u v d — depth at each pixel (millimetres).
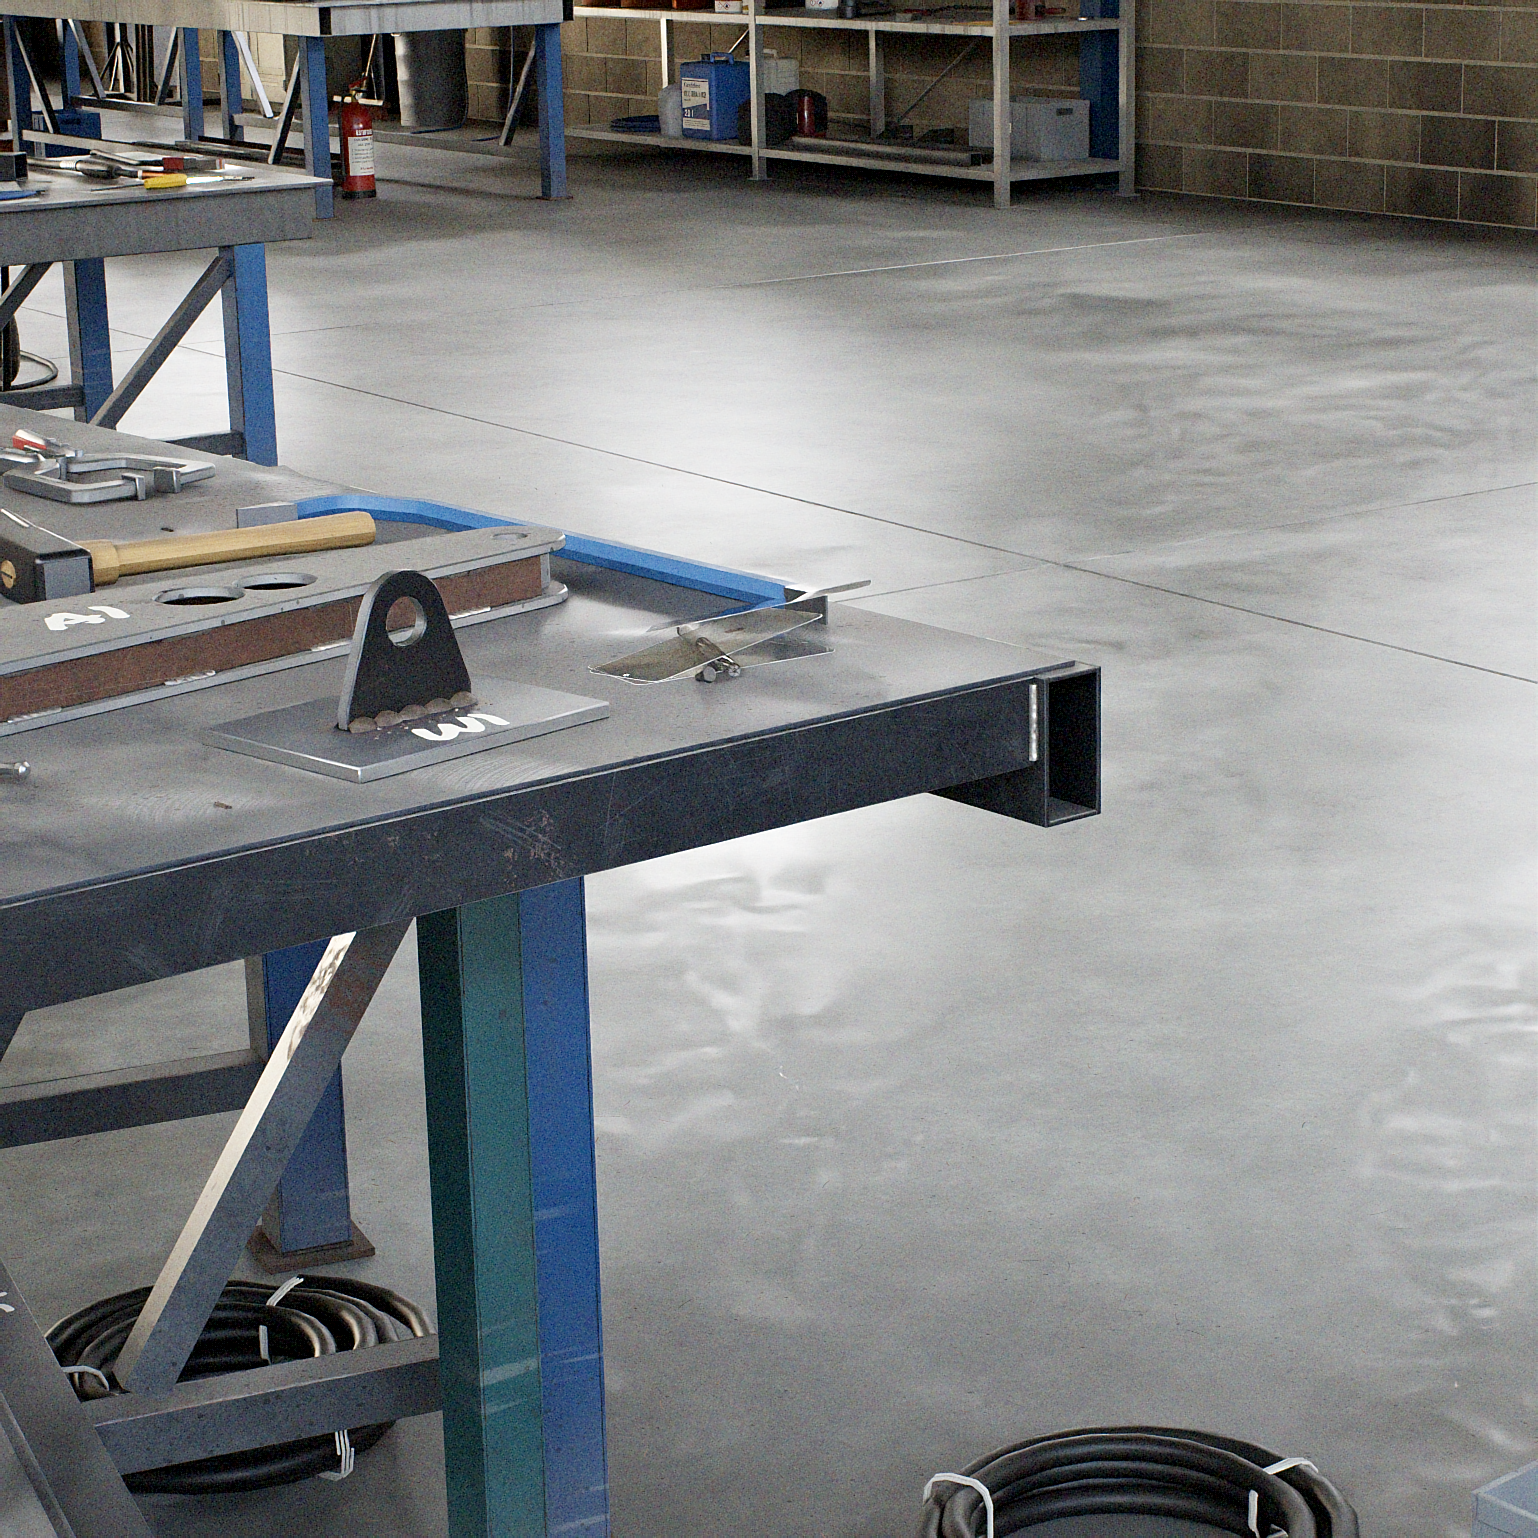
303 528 2578
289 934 1900
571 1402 3014
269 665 2257
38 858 1857
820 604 2357
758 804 2093
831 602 2426
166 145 16710
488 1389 2776
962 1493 3037
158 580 2558
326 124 14193
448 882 1961
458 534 2460
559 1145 2951
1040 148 14421
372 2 14021
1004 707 2206
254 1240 3796
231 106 17364
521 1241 2768
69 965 1818
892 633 2327
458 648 2117
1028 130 14474
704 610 2411
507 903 2695
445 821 1951
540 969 2905
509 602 2411
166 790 1985
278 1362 3502
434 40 18772
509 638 2342
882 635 2322
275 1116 2863
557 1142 2950
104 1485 2731
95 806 1955
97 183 7873
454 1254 2764
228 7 14616
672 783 2048
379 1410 2959
